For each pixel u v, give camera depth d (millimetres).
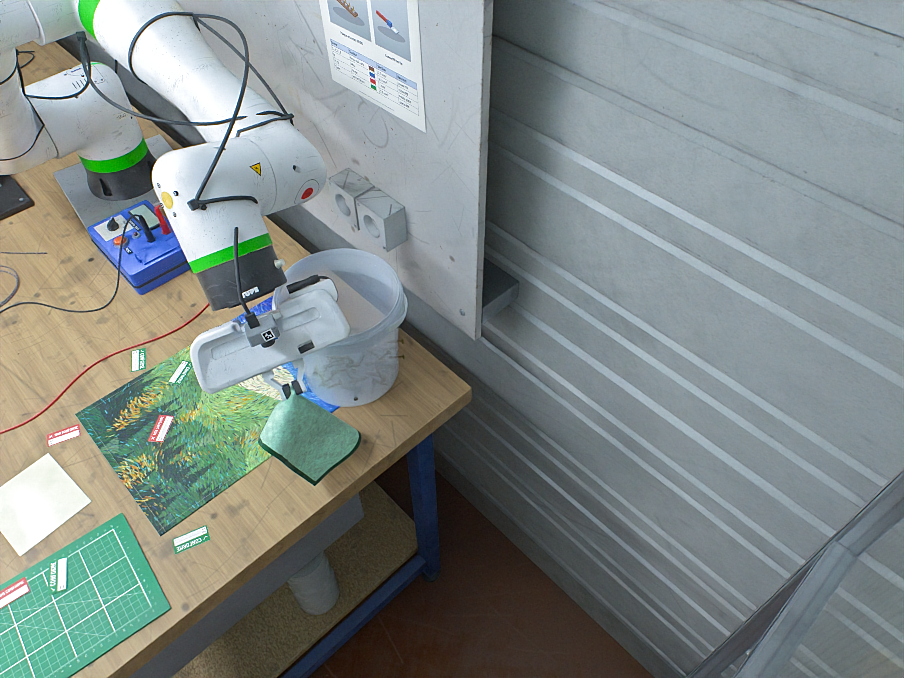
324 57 986
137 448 1052
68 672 842
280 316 844
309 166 885
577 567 1592
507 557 1804
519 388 1321
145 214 1330
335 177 1099
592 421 1200
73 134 1277
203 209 773
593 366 1095
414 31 802
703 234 783
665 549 1242
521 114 898
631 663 1630
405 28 812
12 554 945
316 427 925
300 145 880
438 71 811
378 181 1068
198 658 1490
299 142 882
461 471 1822
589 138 833
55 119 1244
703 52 664
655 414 1040
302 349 858
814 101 609
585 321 1043
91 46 2227
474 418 1566
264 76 1164
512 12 814
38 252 1348
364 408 1099
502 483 1653
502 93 903
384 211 1041
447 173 914
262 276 809
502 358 1306
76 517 981
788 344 779
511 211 1030
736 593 1153
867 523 765
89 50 2271
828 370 757
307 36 989
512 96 892
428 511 1448
